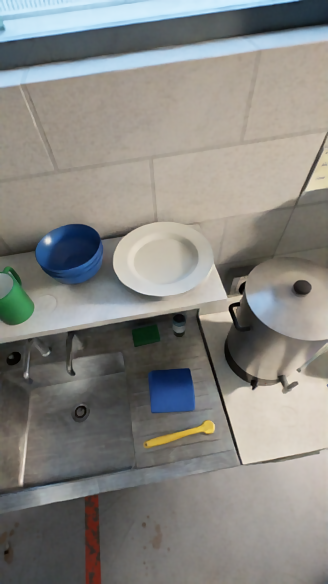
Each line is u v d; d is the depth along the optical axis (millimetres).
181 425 907
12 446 1020
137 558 1390
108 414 1151
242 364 882
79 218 654
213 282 614
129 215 671
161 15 468
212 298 590
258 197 692
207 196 663
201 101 488
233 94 487
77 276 571
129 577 1352
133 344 1086
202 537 1418
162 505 1504
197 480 1558
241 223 758
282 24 485
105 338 1110
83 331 1092
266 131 553
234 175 627
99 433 1112
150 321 1115
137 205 651
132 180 594
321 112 540
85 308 598
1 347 1089
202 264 603
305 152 608
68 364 892
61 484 837
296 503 1469
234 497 1502
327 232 853
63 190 587
